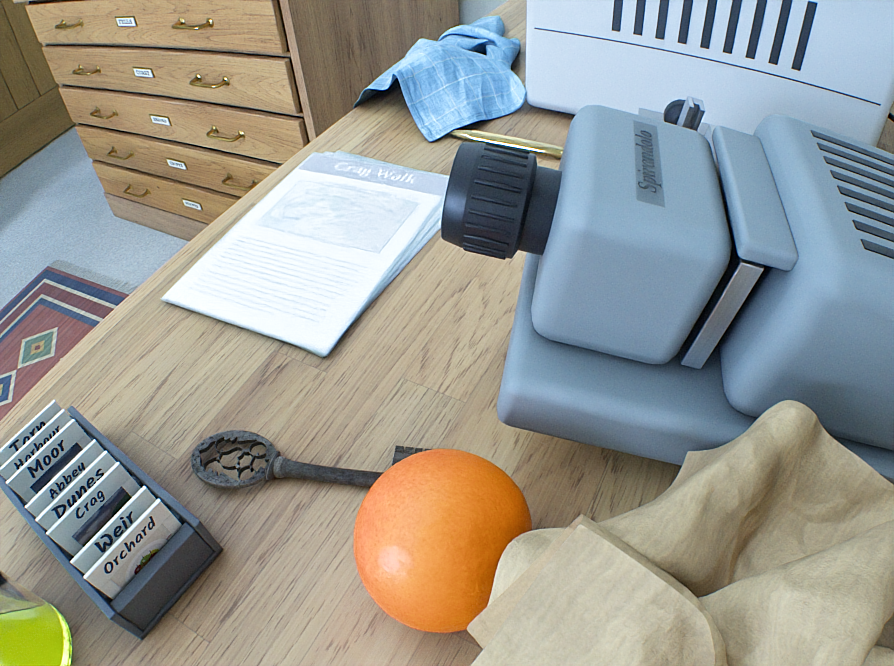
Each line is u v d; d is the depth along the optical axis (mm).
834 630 137
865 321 206
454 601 225
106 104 1459
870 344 213
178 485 331
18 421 368
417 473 241
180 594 285
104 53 1312
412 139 571
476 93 580
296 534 308
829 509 213
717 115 503
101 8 1201
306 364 387
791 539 213
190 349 402
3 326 1572
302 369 384
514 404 278
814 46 417
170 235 1797
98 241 1815
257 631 274
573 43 520
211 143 1364
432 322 405
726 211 258
